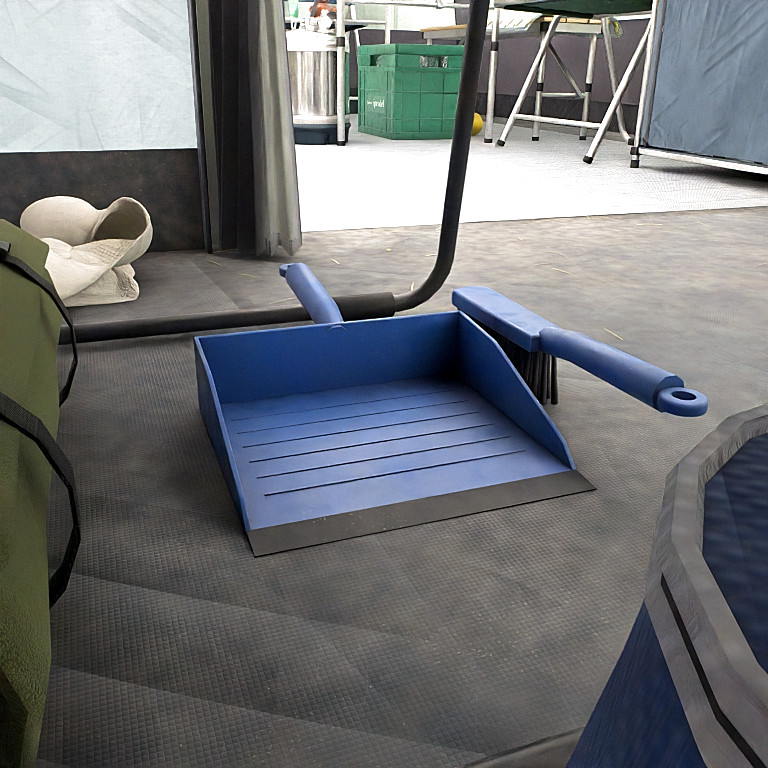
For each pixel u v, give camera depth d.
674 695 0.064
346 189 1.636
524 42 3.878
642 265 1.029
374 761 0.286
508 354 0.599
